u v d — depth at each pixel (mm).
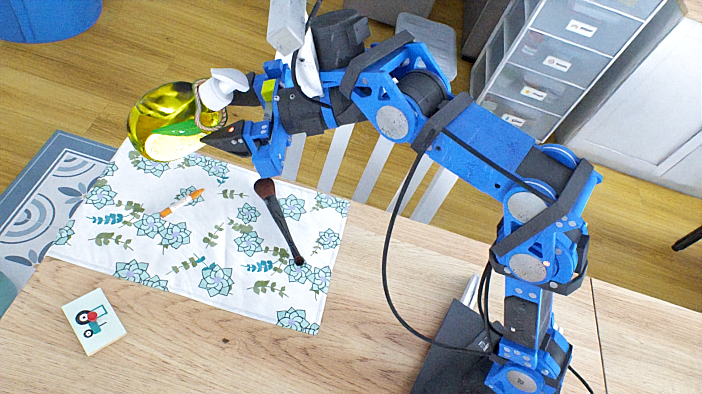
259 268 759
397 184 1948
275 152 497
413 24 2222
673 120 2055
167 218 770
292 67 463
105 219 742
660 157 2218
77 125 1728
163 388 626
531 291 507
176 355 654
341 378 691
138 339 654
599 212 2152
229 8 2346
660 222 2216
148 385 624
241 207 816
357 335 735
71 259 693
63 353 621
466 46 2463
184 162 841
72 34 1954
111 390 610
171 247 743
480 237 1894
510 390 614
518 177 434
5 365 598
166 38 2110
